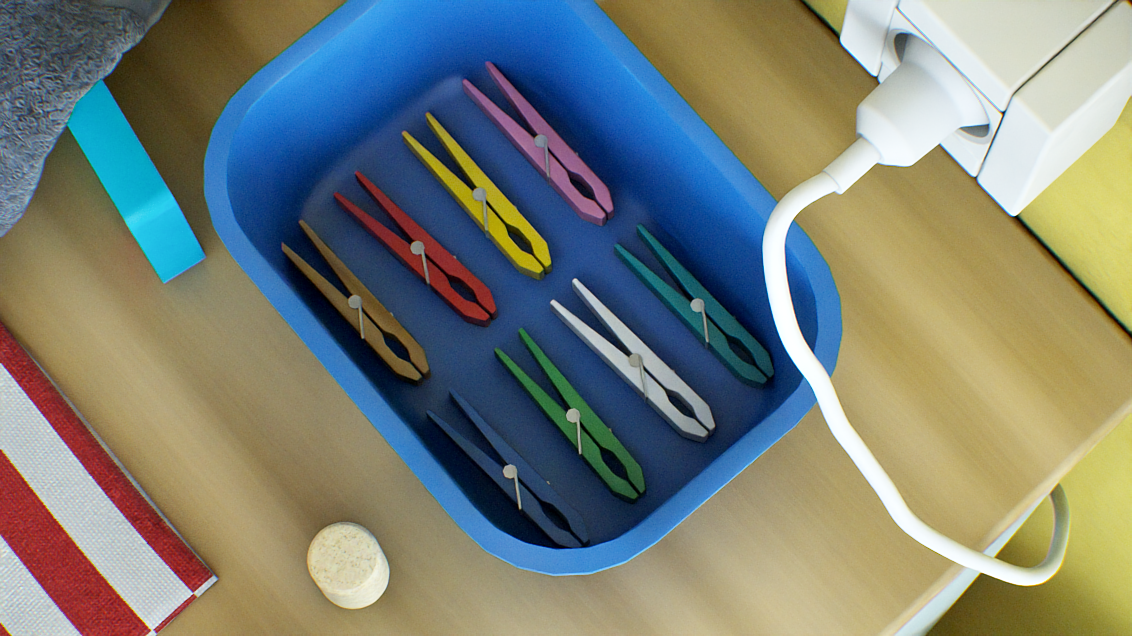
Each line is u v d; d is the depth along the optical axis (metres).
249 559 0.930
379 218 0.954
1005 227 0.955
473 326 0.944
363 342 0.938
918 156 0.771
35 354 0.948
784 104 0.967
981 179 0.807
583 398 0.938
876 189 0.959
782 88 0.968
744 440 0.846
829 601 0.924
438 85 0.962
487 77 0.963
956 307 0.948
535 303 0.946
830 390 0.820
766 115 0.966
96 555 0.927
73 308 0.952
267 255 0.901
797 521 0.931
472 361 0.942
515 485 0.920
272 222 0.929
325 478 0.936
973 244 0.954
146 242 0.900
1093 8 0.741
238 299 0.952
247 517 0.933
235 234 0.864
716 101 0.967
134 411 0.943
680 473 0.931
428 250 0.941
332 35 0.879
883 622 0.923
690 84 0.969
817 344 0.853
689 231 0.934
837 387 0.942
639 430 0.935
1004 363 0.943
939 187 0.959
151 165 0.883
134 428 0.941
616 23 0.975
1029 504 0.934
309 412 0.942
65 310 0.952
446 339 0.943
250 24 0.976
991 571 0.919
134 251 0.956
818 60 0.970
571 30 0.895
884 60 0.801
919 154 0.770
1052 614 1.354
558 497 0.920
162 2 0.914
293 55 0.878
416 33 0.920
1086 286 0.952
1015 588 1.380
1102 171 0.858
